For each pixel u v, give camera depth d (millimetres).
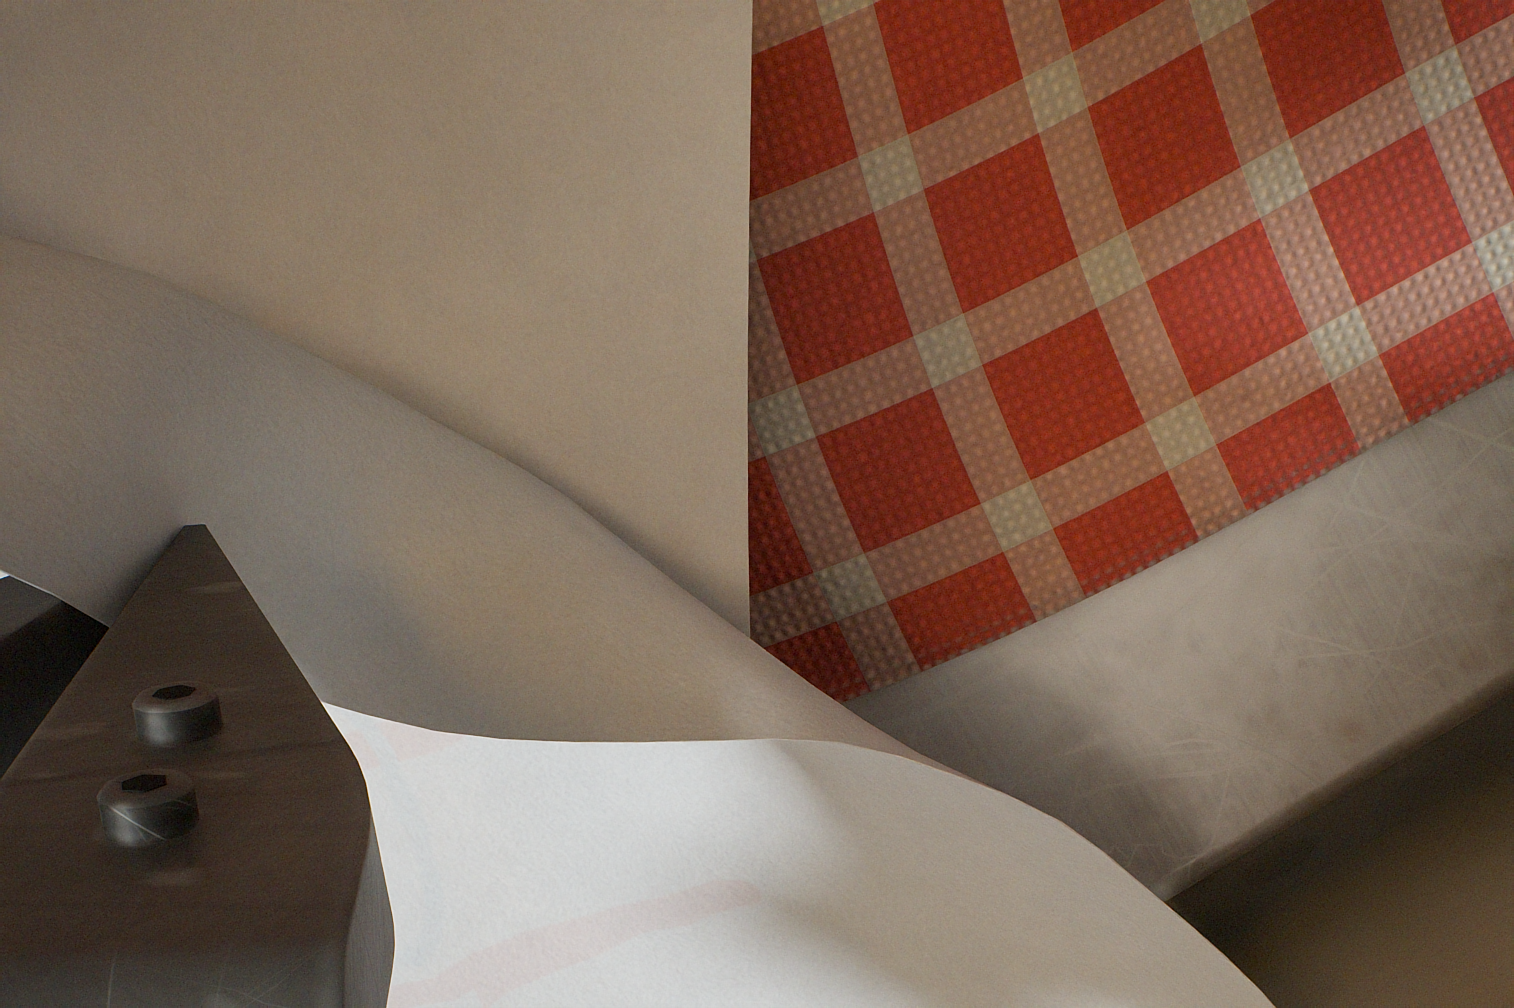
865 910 196
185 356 141
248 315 180
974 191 210
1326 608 221
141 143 178
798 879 197
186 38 171
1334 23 205
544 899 202
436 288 173
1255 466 216
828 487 217
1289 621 222
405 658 155
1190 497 217
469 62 163
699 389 172
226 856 84
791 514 218
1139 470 216
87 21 175
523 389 175
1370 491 218
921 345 214
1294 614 221
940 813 177
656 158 163
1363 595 221
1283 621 222
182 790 86
